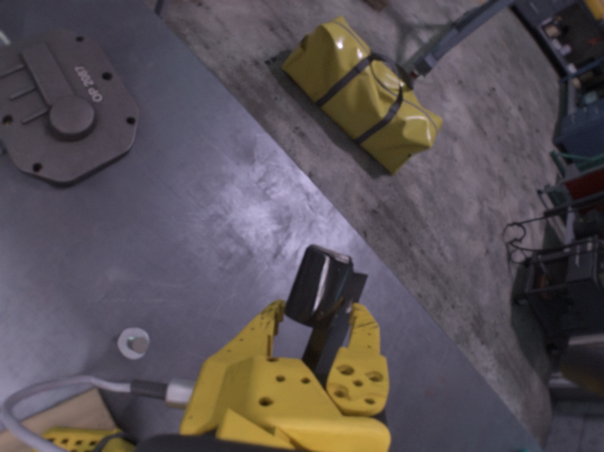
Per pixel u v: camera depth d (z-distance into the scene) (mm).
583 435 1889
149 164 348
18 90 280
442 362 477
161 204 344
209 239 360
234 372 121
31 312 260
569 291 1866
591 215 2349
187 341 322
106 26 359
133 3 384
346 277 169
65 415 244
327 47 1538
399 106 1576
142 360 297
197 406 108
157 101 369
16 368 241
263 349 146
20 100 280
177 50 398
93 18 352
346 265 167
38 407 242
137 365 294
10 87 276
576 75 4195
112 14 366
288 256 400
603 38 3751
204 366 126
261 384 110
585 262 1833
